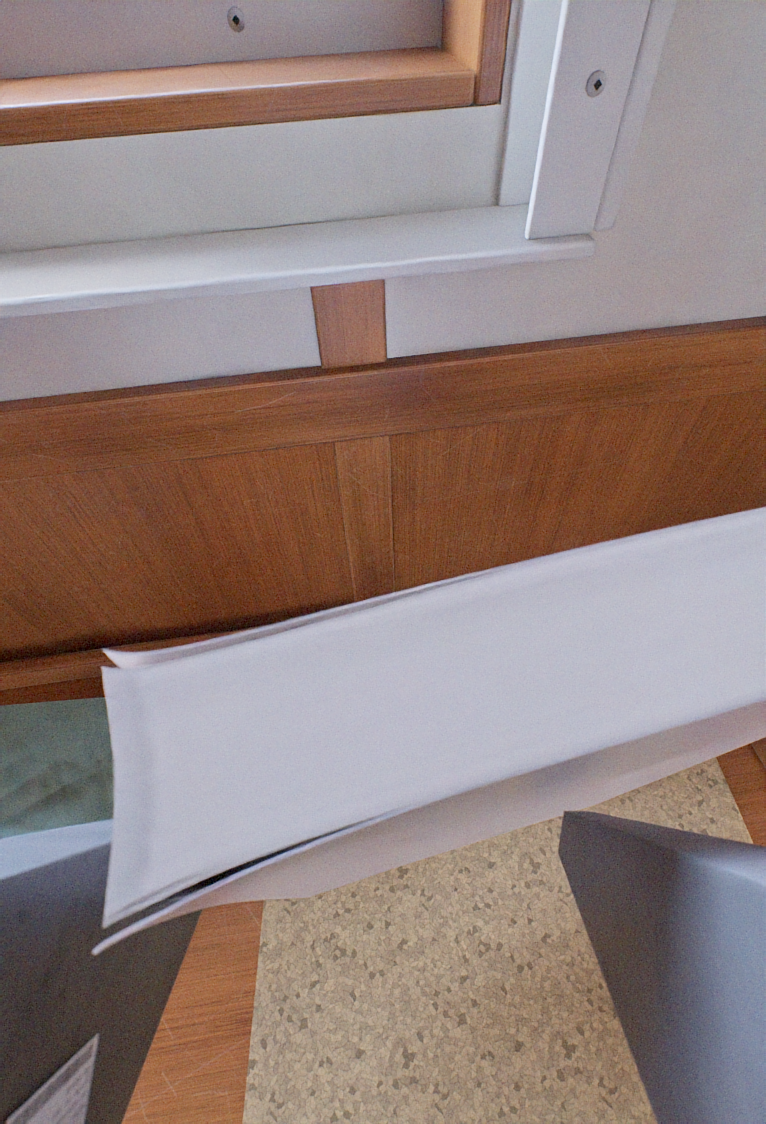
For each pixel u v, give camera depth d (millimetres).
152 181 182
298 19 196
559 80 146
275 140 178
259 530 329
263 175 186
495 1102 238
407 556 371
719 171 206
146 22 191
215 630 411
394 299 227
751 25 173
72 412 235
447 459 304
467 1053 248
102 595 357
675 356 258
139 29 193
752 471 352
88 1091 57
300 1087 243
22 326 214
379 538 344
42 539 308
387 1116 236
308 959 274
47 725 365
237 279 170
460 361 244
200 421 248
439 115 180
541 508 351
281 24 197
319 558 359
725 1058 52
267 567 359
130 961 67
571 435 303
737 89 186
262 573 363
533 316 242
